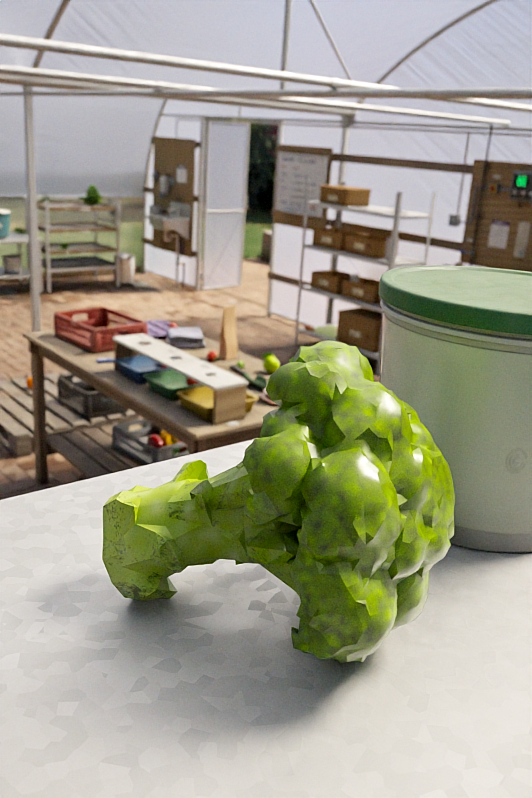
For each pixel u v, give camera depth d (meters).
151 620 0.390
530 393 0.436
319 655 0.335
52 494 0.515
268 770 0.303
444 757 0.315
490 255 5.906
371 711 0.338
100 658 0.360
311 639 0.333
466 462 0.460
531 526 0.471
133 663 0.358
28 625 0.380
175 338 3.737
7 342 6.647
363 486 0.314
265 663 0.364
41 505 0.500
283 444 0.327
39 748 0.306
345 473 0.316
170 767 0.301
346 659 0.334
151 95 3.933
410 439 0.342
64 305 8.134
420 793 0.296
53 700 0.332
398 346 0.478
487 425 0.448
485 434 0.450
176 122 9.008
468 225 6.019
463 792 0.298
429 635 0.393
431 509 0.345
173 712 0.329
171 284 9.628
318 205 6.661
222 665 0.361
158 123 9.389
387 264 6.147
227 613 0.400
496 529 0.471
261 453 0.328
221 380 2.838
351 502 0.311
